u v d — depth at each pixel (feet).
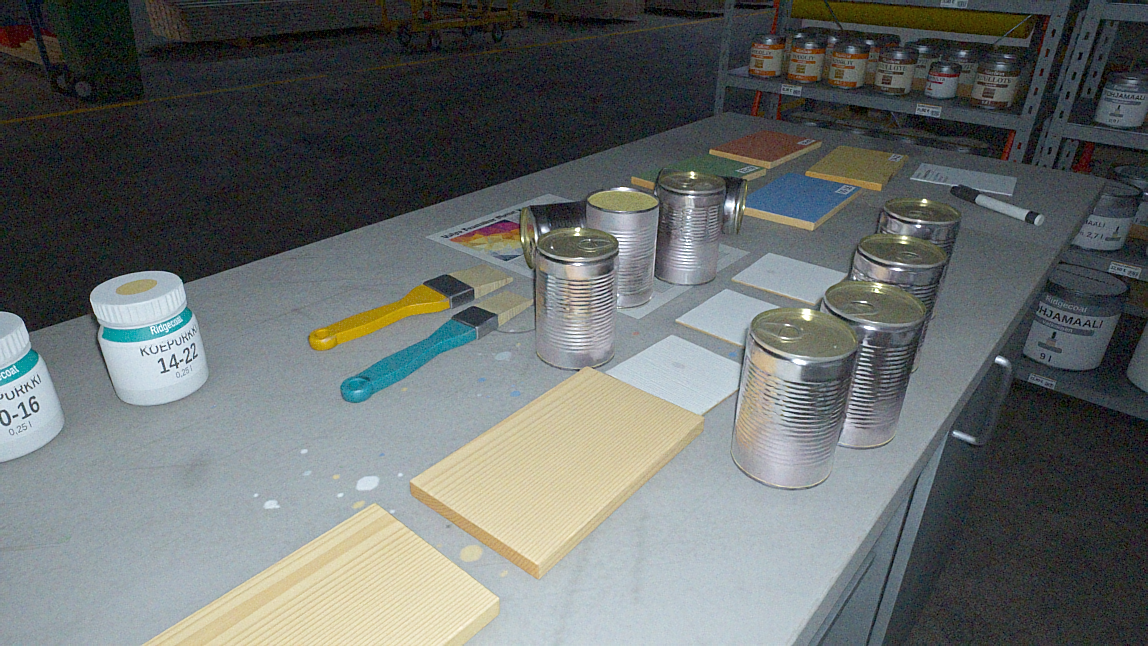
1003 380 2.924
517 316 2.491
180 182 13.597
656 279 2.766
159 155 15.126
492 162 15.081
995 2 6.567
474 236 3.117
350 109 19.137
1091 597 5.415
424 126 17.664
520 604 1.434
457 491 1.649
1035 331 7.554
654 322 2.469
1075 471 6.687
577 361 2.171
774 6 11.490
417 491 1.672
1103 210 6.670
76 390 2.057
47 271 10.090
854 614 3.608
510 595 1.453
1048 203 3.635
